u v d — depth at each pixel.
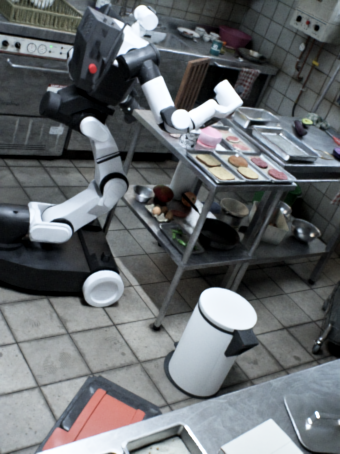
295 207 4.578
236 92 2.410
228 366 2.530
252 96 4.889
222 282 3.240
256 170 2.703
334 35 4.095
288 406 1.379
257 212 3.004
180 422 1.179
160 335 2.860
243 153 2.825
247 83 4.432
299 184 4.536
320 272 3.731
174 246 2.782
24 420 2.194
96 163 2.741
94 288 2.817
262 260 3.274
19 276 2.727
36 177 3.767
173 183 3.187
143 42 2.382
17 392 2.291
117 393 1.835
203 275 3.441
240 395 1.369
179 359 2.569
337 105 4.226
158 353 2.747
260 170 2.690
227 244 2.961
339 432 1.362
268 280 3.637
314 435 1.327
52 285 2.789
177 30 4.523
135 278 3.191
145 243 3.528
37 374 2.401
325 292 3.745
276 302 3.455
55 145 3.933
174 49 4.049
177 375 2.583
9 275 2.725
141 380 2.564
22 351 2.479
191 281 3.346
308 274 3.871
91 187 2.858
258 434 1.234
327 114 4.298
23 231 2.741
